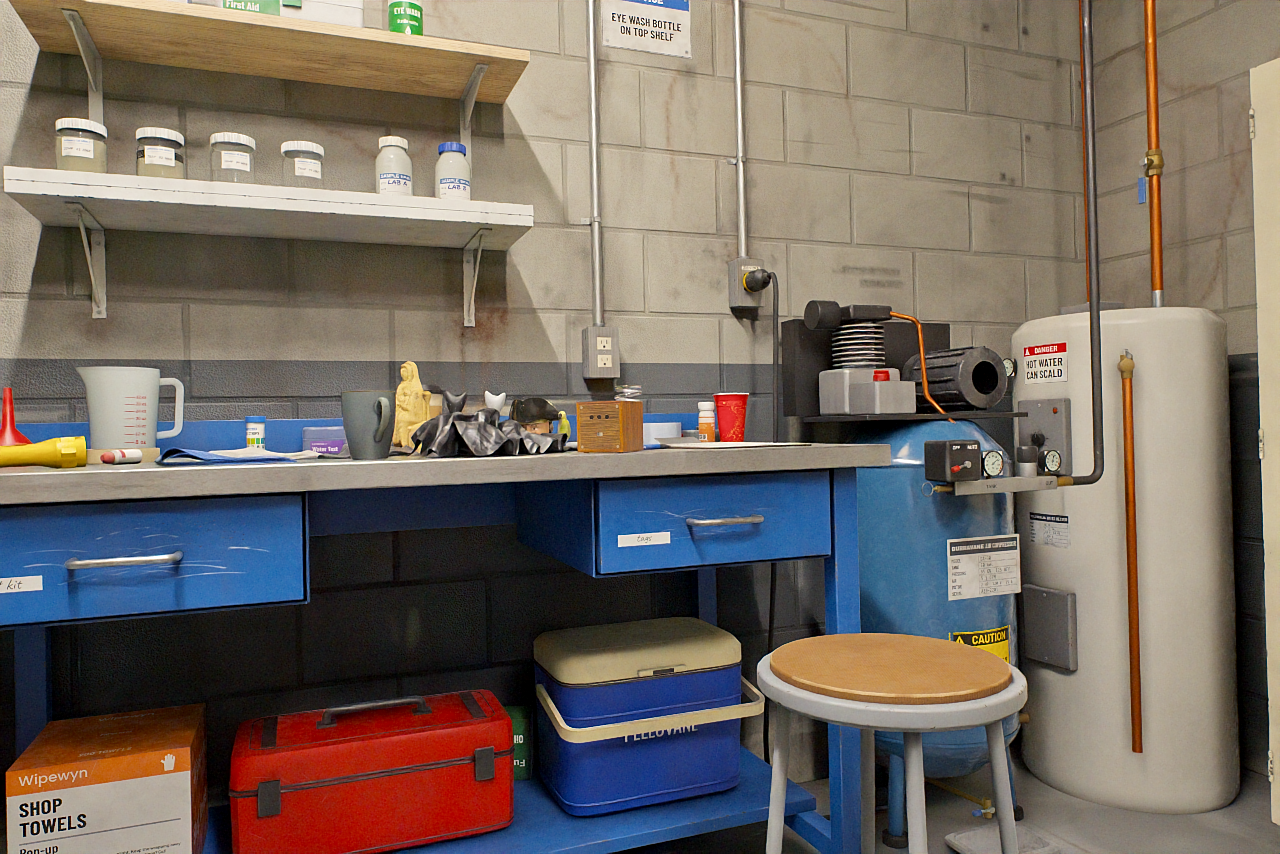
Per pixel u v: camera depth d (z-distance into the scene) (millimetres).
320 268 1869
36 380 1679
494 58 1769
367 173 1908
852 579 1560
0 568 1091
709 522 1403
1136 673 2017
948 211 2484
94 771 1358
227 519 1185
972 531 1895
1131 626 2022
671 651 1690
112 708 1716
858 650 1257
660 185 2161
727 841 1967
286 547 1212
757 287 2134
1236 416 2309
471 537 1977
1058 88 2644
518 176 2031
